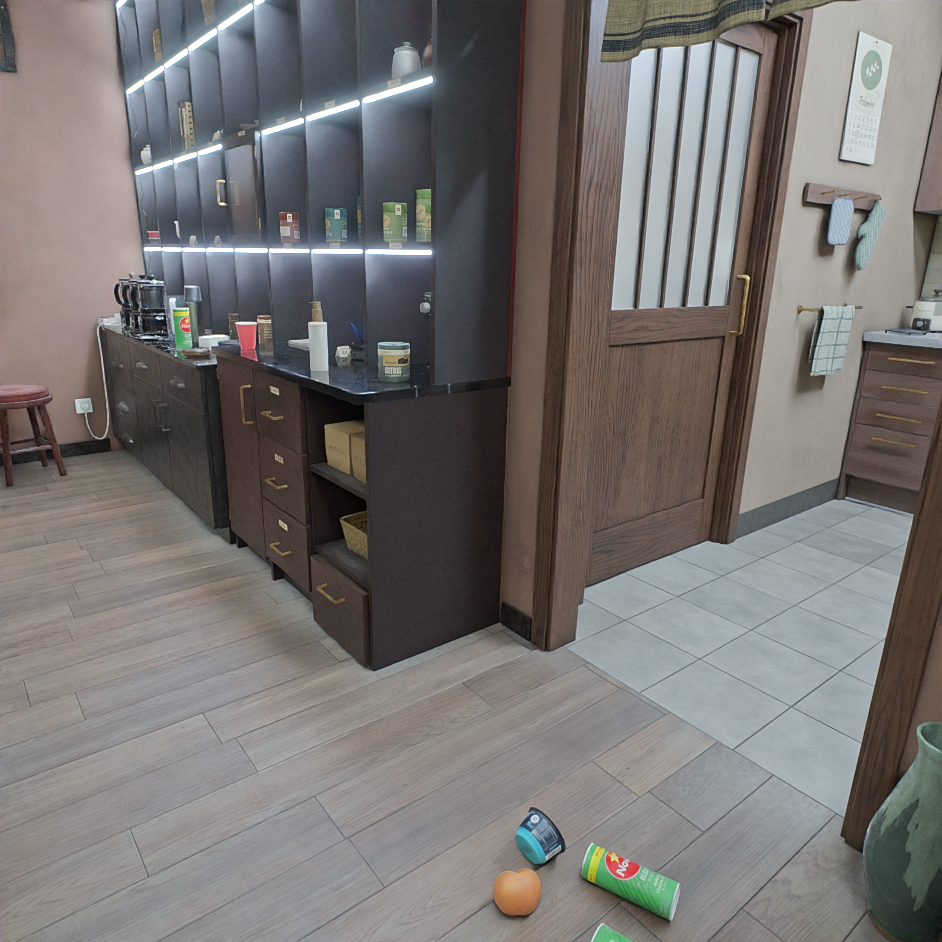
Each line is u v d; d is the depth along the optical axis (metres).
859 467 3.553
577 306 1.870
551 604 2.129
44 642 2.165
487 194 1.878
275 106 2.542
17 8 3.471
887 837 1.223
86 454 4.167
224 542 2.948
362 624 2.016
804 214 2.789
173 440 3.125
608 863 1.340
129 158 3.934
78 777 1.615
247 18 2.592
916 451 3.331
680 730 1.826
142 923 1.267
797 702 1.960
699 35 1.509
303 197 2.691
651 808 1.562
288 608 2.409
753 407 2.892
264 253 3.020
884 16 2.793
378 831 1.483
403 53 1.918
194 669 2.044
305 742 1.749
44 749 1.702
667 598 2.547
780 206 2.644
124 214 3.987
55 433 4.046
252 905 1.307
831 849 1.464
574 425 1.982
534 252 1.935
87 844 1.433
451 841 1.462
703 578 2.716
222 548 2.887
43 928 1.255
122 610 2.369
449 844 1.454
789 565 2.853
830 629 2.355
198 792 1.578
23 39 3.516
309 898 1.324
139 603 2.419
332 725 1.814
